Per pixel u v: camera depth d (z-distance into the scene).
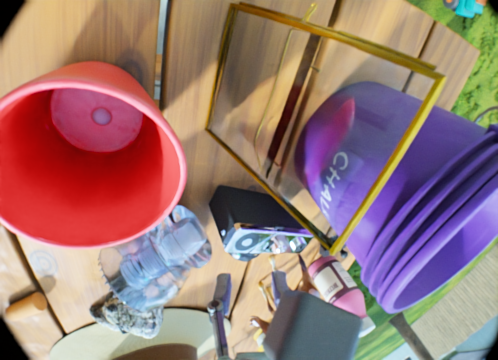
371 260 0.193
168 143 0.145
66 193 0.163
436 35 0.276
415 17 0.250
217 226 0.267
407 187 0.174
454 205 0.142
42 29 0.144
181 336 0.444
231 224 0.245
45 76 0.097
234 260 0.387
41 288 0.290
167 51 0.188
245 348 0.673
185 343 0.450
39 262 0.251
